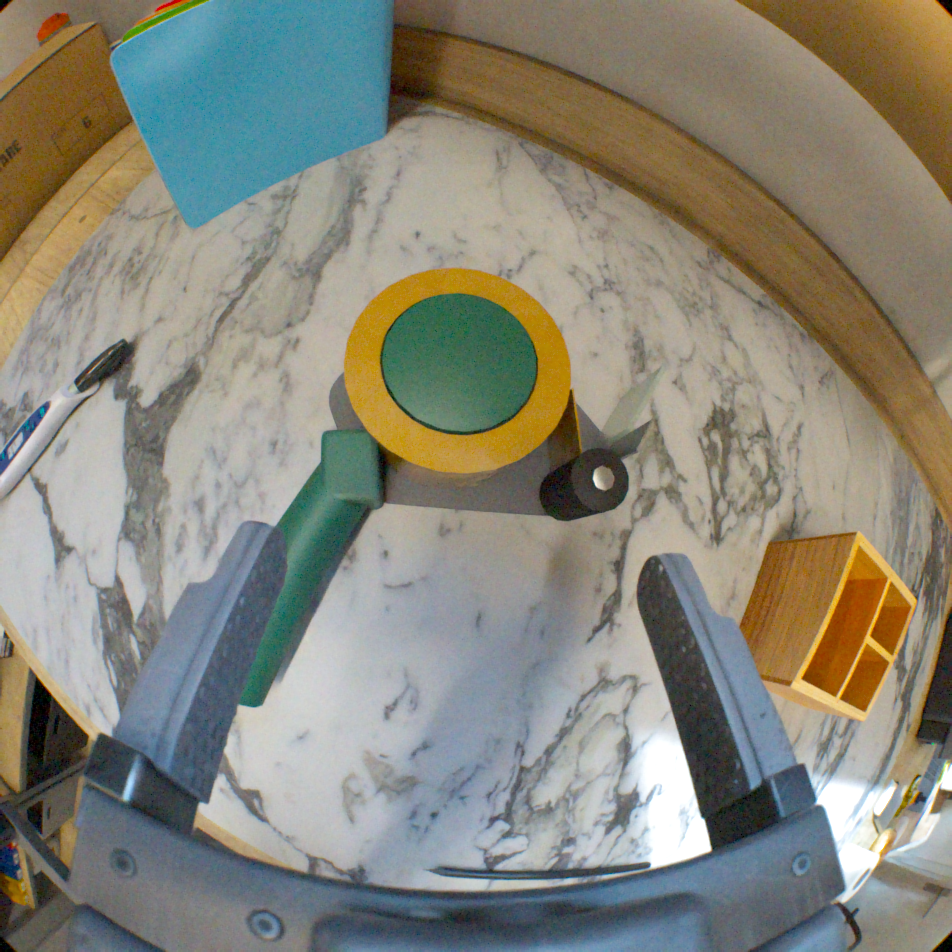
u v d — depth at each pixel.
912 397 0.287
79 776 0.625
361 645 0.222
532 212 0.295
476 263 0.277
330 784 0.201
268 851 0.180
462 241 0.279
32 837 0.117
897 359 0.273
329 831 0.192
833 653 0.206
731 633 0.085
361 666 0.219
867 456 0.312
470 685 0.226
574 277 0.287
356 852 0.191
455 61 0.268
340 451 0.196
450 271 0.214
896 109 0.055
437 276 0.212
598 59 0.226
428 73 0.291
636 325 0.286
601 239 0.299
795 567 0.229
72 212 0.241
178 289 0.243
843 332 0.307
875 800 0.243
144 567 0.208
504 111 0.311
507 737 0.222
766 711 0.065
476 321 0.208
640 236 0.307
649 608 0.110
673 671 0.092
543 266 0.285
